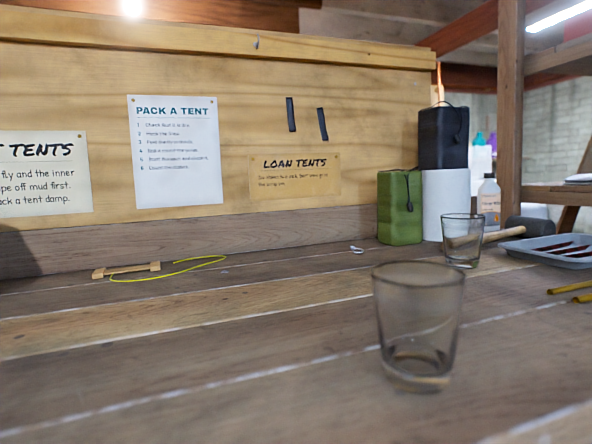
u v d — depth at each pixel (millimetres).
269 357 347
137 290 586
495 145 3540
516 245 723
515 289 508
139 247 775
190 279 640
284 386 298
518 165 1052
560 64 933
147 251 781
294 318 442
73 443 242
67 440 245
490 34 3040
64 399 293
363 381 299
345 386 293
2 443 246
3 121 679
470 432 235
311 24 2488
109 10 2064
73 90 714
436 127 863
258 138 851
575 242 771
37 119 697
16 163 691
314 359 340
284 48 833
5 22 652
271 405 273
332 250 835
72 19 686
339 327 409
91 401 288
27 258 706
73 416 272
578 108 3195
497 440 230
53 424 267
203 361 345
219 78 808
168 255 797
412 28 2770
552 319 403
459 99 3594
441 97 2765
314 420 254
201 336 401
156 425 256
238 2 2307
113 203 756
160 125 773
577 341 350
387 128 970
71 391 304
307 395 284
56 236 719
